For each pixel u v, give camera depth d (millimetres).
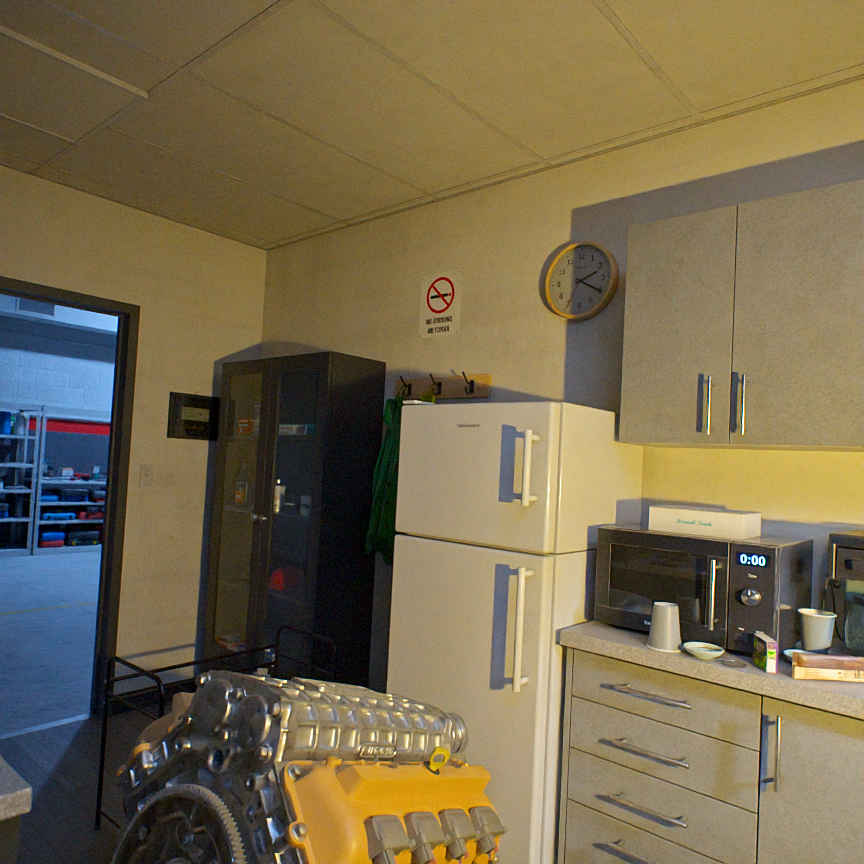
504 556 1973
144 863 1506
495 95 2243
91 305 3303
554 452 1909
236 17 1912
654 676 1755
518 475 1959
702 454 2283
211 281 3800
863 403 1708
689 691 1693
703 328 1987
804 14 1778
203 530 3783
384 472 3060
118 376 3476
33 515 8512
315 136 2589
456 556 2091
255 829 1374
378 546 3147
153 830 1476
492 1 1791
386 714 1743
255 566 3325
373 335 3402
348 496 3147
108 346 9432
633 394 2119
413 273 3243
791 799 1529
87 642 4650
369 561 3254
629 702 1795
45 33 2033
